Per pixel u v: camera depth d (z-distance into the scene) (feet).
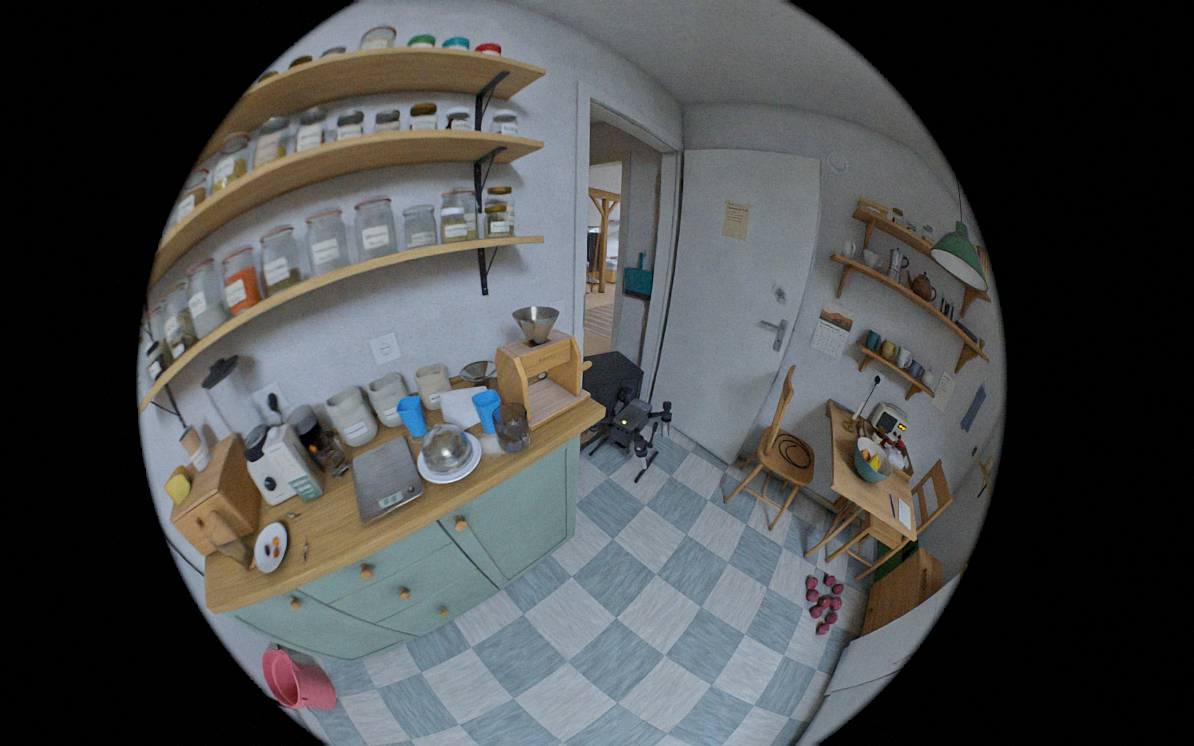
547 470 2.345
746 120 2.410
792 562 2.933
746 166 2.775
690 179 3.744
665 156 3.838
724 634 2.229
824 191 2.134
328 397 1.757
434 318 2.314
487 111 1.548
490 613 2.752
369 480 1.475
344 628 1.092
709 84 2.015
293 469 1.077
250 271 0.700
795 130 1.851
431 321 2.304
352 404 1.664
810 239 2.509
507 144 1.451
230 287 0.558
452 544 1.788
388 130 0.936
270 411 1.267
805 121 1.571
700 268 4.446
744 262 3.663
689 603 2.824
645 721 1.237
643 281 5.718
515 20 0.812
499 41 0.991
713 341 4.778
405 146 1.052
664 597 2.981
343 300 1.593
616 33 1.217
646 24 0.919
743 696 1.160
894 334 1.981
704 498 4.550
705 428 5.568
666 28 0.915
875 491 1.576
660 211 4.571
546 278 3.072
